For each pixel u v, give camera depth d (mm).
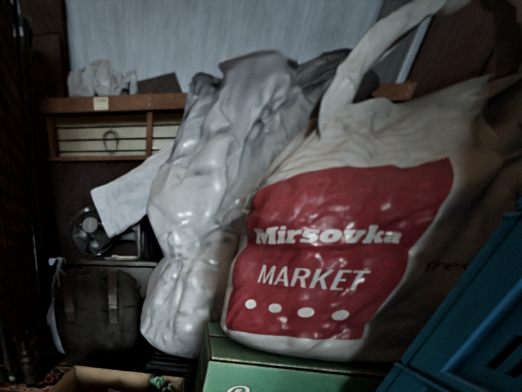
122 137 1139
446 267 232
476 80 192
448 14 204
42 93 1282
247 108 424
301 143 248
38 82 1264
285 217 242
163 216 504
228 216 476
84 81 1066
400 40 220
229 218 475
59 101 1020
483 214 213
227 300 340
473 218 216
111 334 875
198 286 508
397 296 255
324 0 1105
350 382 306
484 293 174
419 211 215
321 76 390
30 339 842
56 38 1183
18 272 1094
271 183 251
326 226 230
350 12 1114
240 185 470
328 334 284
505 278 164
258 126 442
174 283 554
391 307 267
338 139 233
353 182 223
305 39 1171
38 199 1361
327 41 1167
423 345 213
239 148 443
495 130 213
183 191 470
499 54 212
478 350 180
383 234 231
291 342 307
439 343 200
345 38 1156
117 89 1078
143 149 1153
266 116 428
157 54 1252
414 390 216
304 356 320
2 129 851
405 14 204
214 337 402
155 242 869
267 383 333
